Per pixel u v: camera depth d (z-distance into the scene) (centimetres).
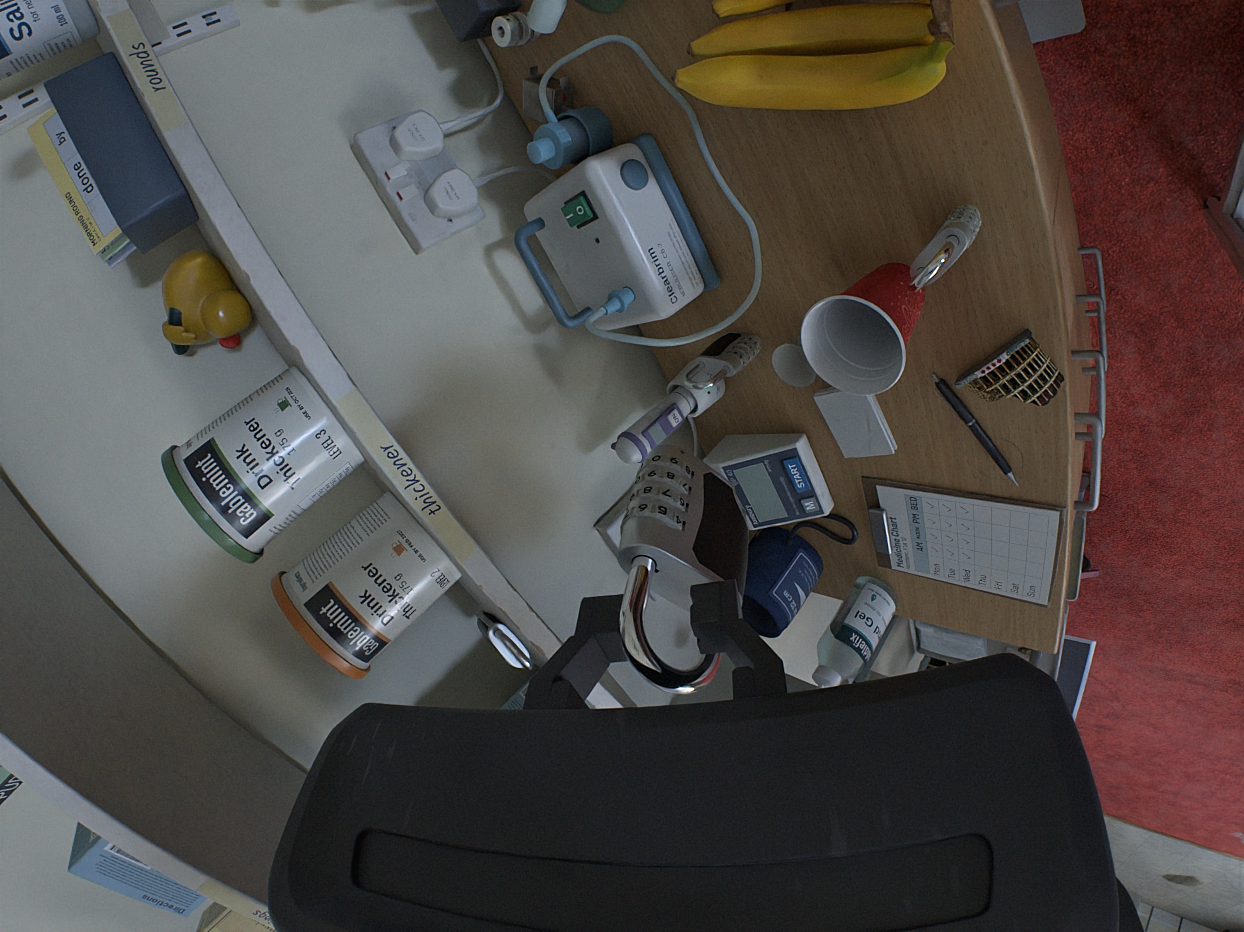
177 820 21.2
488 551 55.7
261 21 34.2
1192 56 41.7
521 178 54.8
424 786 10.5
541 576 60.1
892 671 133.2
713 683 74.5
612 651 15.2
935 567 53.0
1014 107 22.2
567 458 61.5
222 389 37.9
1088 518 110.4
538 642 34.1
